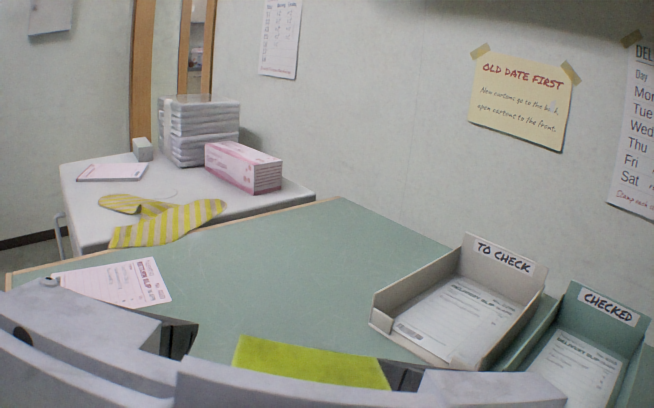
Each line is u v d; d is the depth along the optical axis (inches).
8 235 68.44
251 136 38.66
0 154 62.57
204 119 32.09
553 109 16.58
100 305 3.50
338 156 29.58
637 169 13.44
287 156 34.55
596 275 15.93
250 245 21.20
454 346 14.11
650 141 12.63
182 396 2.10
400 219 26.03
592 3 13.30
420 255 21.60
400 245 22.61
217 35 41.14
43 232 74.92
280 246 21.41
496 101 19.08
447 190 22.77
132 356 2.71
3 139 62.19
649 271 13.36
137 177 28.89
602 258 15.59
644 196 13.27
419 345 14.18
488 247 17.98
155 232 21.20
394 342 14.57
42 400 2.03
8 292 2.84
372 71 25.46
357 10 25.25
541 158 17.73
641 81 12.37
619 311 12.62
